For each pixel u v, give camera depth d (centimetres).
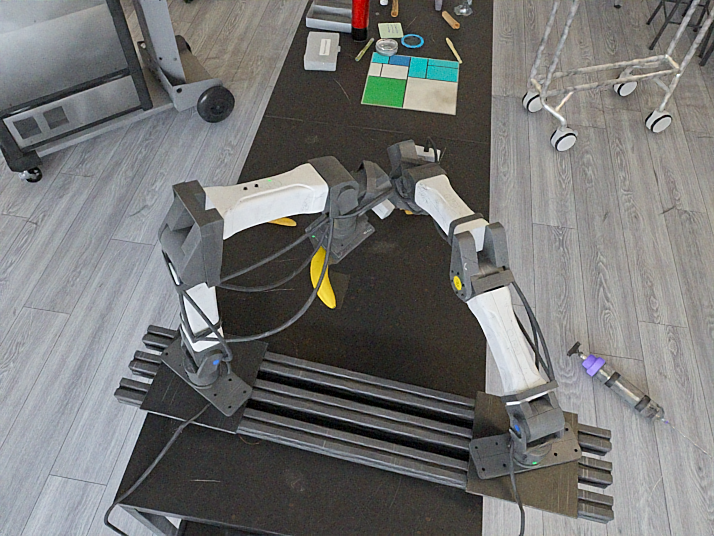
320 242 101.6
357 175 95.5
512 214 243.8
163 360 113.0
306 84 175.4
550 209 245.9
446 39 190.4
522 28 329.5
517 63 309.0
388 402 112.8
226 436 109.9
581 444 106.6
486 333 100.8
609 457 182.6
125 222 237.4
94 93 239.6
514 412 96.5
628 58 313.8
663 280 224.5
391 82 176.5
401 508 102.6
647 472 179.9
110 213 240.2
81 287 217.8
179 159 260.2
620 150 269.1
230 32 321.7
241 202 80.1
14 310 211.2
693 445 185.3
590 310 215.6
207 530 122.9
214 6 337.7
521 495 99.9
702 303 218.4
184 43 287.7
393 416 108.7
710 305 217.9
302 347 121.6
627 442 185.6
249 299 128.6
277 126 163.6
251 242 138.3
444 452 108.8
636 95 294.3
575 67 307.8
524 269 226.5
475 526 101.0
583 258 230.3
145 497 103.0
